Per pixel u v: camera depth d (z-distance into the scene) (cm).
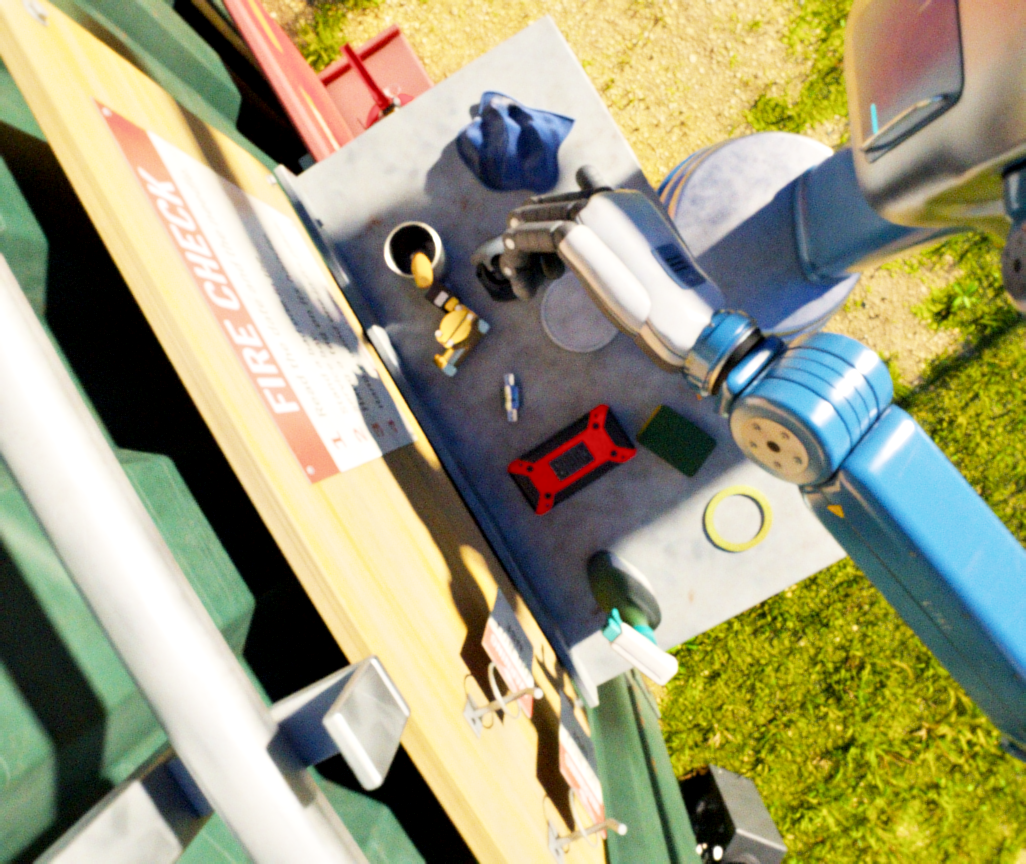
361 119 163.1
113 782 25.1
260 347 39.6
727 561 81.7
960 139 51.9
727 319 37.9
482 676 45.4
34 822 20.6
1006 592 33.3
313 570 32.3
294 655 42.2
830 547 80.2
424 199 80.8
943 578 33.1
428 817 38.6
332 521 36.4
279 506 32.1
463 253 81.1
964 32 48.7
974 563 33.3
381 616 35.5
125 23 74.6
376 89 114.4
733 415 37.6
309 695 17.7
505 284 76.5
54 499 15.0
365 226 81.9
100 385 38.2
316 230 77.6
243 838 15.5
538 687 57.5
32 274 33.9
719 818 165.5
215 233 42.5
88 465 15.7
